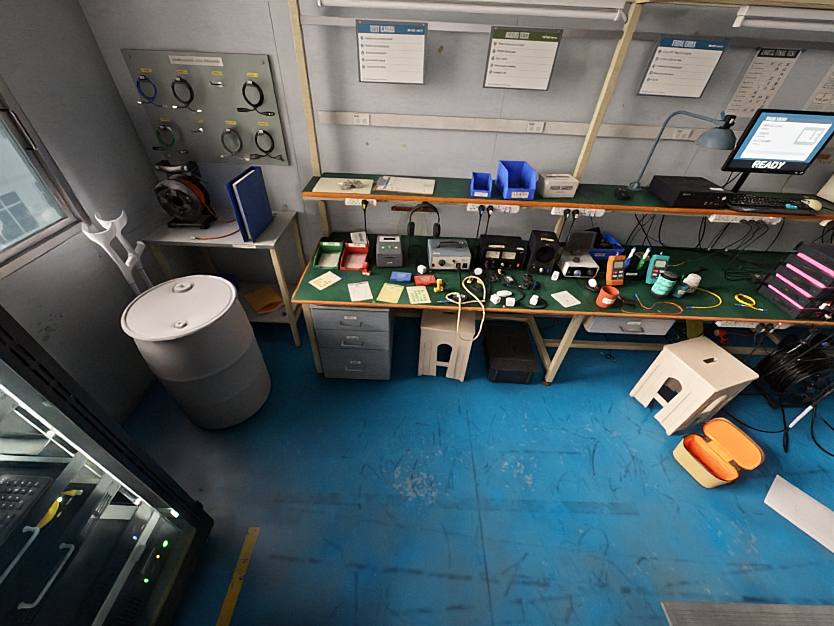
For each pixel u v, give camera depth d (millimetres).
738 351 2313
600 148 1870
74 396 776
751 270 2008
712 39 1469
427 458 1766
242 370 1697
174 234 1848
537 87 1599
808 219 1757
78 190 1554
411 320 2598
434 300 1673
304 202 2111
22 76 1312
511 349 2153
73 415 775
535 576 1396
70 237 1532
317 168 1859
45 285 1429
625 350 2431
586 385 2174
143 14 1538
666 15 1503
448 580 1376
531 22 1530
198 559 1333
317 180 1835
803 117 1605
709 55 1505
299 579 1361
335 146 1893
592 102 1728
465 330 1885
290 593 1326
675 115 1757
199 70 1659
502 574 1398
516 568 1415
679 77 1560
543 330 2565
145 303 1531
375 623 1268
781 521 1590
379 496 1614
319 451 1774
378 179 1824
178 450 1750
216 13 1532
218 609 1282
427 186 1812
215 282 1673
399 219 2172
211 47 1613
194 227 1919
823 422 2021
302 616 1276
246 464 1708
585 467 1759
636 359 2367
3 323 633
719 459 1704
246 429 1855
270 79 1678
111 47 1620
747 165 1753
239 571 1373
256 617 1269
